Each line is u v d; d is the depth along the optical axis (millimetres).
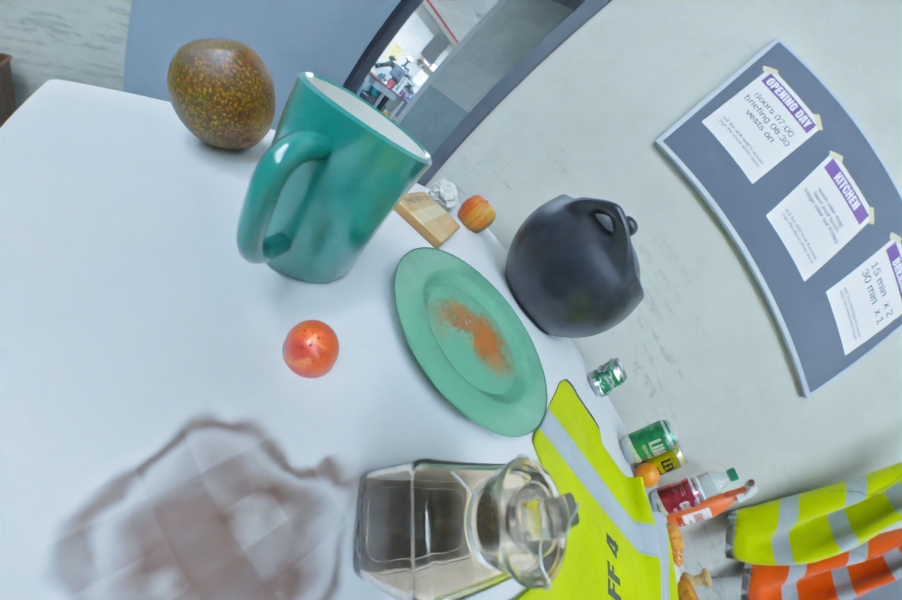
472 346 205
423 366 130
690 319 423
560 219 302
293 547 52
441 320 195
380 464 96
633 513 243
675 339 448
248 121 101
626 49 346
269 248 80
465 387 149
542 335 398
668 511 308
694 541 422
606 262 270
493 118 574
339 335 123
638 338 499
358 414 104
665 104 347
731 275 354
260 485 58
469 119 598
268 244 80
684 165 355
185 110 71
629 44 337
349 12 562
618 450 366
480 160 623
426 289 193
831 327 207
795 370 272
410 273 181
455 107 1854
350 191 89
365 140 73
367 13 598
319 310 122
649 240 448
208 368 65
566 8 1115
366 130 70
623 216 233
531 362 251
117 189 53
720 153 302
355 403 107
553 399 273
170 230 72
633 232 327
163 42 269
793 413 276
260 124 112
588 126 458
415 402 134
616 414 518
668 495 323
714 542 383
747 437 350
